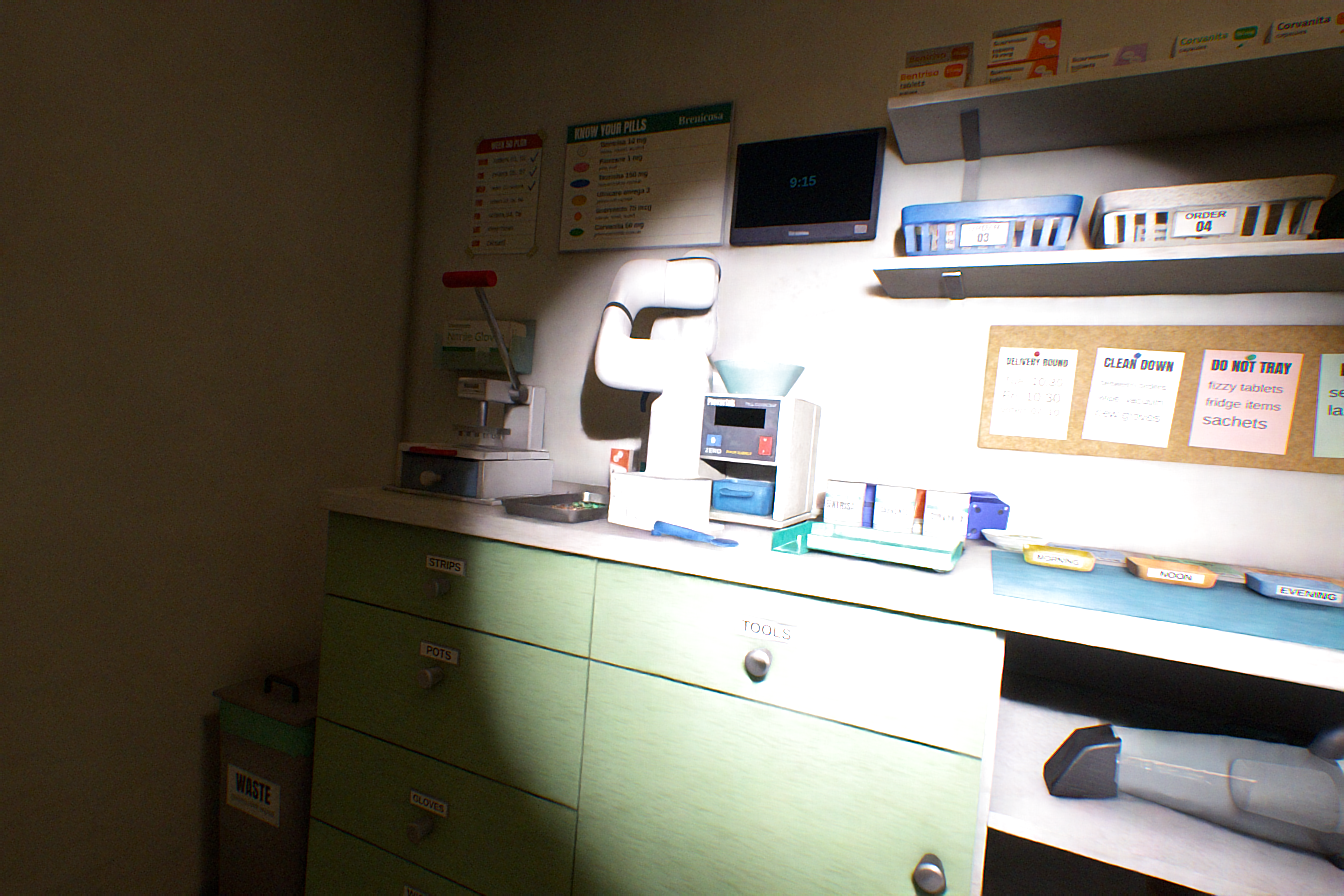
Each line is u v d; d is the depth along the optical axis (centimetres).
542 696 99.8
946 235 113.9
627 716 93.8
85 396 111.4
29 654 107.2
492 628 103.7
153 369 121.8
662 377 102.0
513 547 101.9
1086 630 68.9
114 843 123.3
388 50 173.8
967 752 75.5
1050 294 122.2
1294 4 110.0
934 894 77.2
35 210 102.6
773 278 146.2
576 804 97.5
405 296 189.0
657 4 157.5
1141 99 104.4
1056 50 105.5
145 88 116.5
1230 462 112.6
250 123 136.6
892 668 78.8
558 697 98.6
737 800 87.0
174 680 131.5
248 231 138.2
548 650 99.4
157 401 123.0
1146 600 75.9
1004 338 126.4
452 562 106.7
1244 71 95.6
